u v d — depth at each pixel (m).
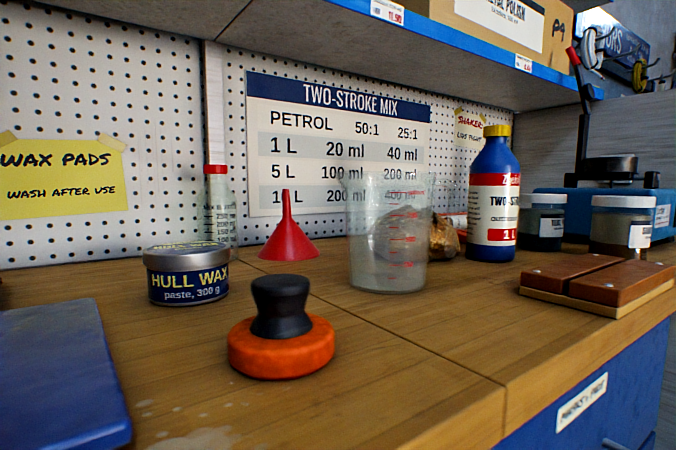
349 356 0.277
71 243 0.592
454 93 1.029
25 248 0.559
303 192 0.833
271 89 0.760
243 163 0.747
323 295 0.429
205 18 0.565
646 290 0.398
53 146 0.564
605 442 0.384
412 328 0.331
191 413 0.207
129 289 0.448
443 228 0.613
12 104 0.532
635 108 1.019
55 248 0.581
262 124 0.758
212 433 0.190
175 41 0.648
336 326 0.336
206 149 0.689
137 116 0.627
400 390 0.231
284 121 0.786
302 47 0.687
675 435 1.002
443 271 0.549
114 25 0.593
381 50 0.701
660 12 2.112
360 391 0.230
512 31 0.817
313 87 0.818
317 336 0.259
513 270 0.556
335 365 0.263
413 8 0.681
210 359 0.271
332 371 0.255
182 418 0.202
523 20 0.840
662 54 2.215
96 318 0.298
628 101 1.031
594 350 0.323
